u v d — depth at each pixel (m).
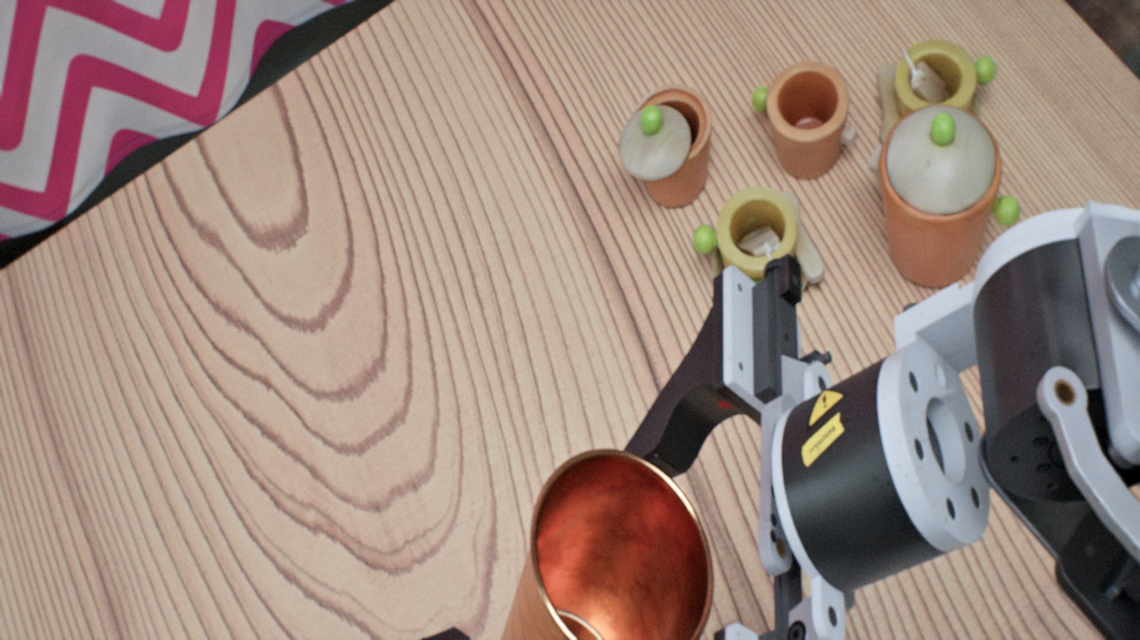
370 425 0.823
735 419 0.772
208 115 0.968
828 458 0.412
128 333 0.898
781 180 0.845
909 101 0.807
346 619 0.764
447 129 0.924
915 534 0.399
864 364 0.772
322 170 0.930
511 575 0.756
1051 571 0.693
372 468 0.808
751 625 0.713
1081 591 0.393
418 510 0.788
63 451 0.863
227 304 0.892
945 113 0.722
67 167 0.943
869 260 0.804
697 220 0.844
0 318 0.928
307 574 0.783
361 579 0.774
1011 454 0.376
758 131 0.867
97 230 0.948
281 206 0.923
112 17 0.892
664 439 0.510
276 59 1.087
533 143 0.902
